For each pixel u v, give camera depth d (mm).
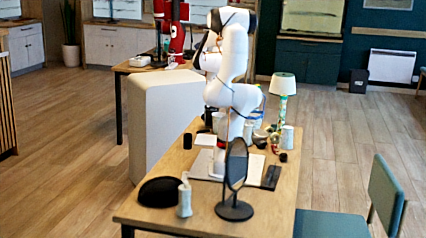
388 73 6188
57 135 4251
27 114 4791
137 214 1596
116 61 6739
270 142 2315
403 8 5950
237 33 1768
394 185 1752
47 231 2738
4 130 3557
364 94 6169
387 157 4072
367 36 6173
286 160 2104
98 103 5269
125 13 6808
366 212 3115
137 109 2986
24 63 6385
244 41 1785
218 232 1508
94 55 6792
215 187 1816
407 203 1720
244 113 1864
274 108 5369
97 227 2803
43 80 6174
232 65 1797
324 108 5455
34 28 6522
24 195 3144
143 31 6485
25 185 3284
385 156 4093
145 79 2971
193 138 2324
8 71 3520
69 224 2821
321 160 3944
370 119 5116
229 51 1786
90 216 2920
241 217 1581
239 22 1831
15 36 6122
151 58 4131
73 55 6914
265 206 1687
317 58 6085
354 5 6081
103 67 6882
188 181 1857
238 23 1824
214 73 2297
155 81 2931
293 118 5035
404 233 2882
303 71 6187
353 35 6211
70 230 2758
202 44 2100
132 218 1569
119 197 3172
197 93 3010
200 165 1983
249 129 2226
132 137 3161
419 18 5948
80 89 5815
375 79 6254
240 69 1807
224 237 1501
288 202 1723
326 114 5228
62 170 3544
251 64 6252
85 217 2906
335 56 6022
